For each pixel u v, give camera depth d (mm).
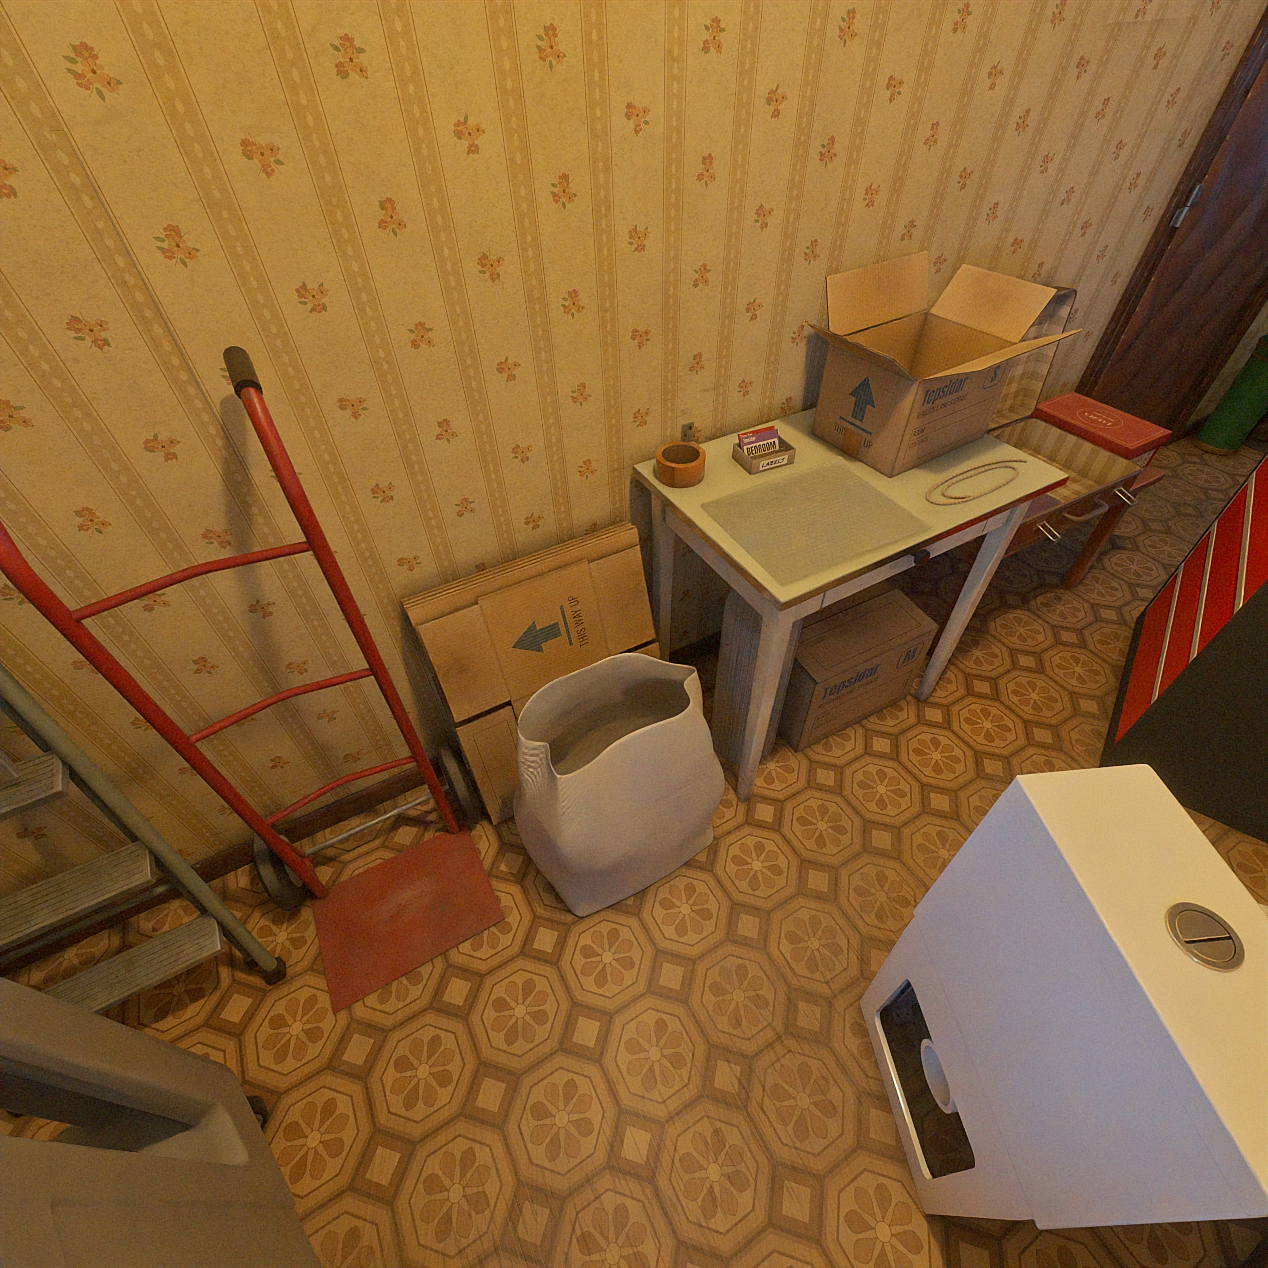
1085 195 1559
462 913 1413
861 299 1287
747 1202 1077
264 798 1424
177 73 705
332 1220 1071
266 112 757
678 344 1236
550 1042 1243
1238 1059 532
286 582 1132
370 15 751
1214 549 1628
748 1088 1187
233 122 749
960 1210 939
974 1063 864
